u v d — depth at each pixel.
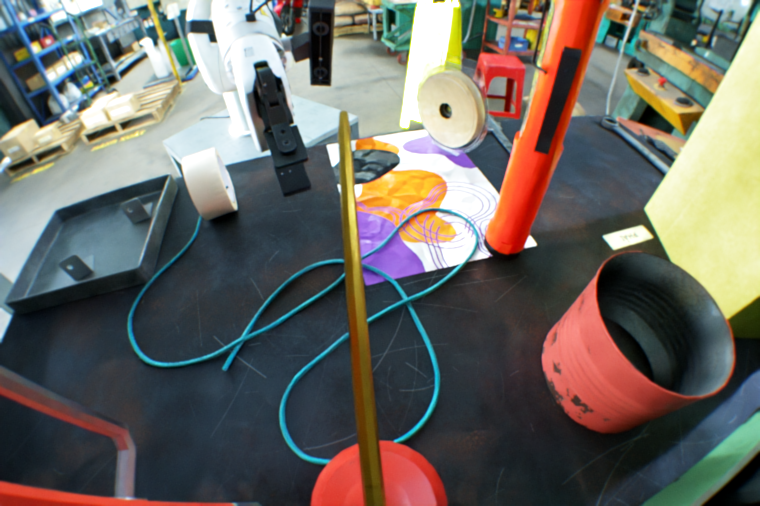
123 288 0.338
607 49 4.139
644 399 0.165
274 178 0.461
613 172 0.454
